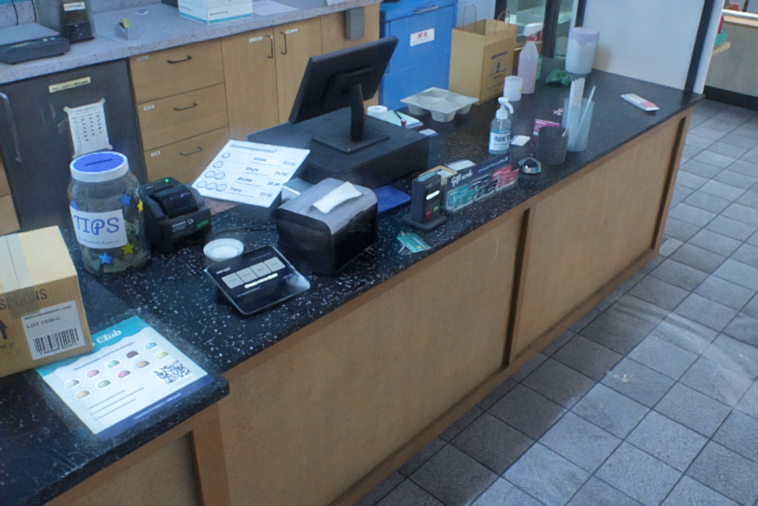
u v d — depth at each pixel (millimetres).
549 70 3289
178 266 1810
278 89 3752
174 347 1478
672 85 3194
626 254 3171
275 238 1938
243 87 3584
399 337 2041
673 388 2624
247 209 2079
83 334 1437
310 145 2222
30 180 2970
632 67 3288
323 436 1940
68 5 2979
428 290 2064
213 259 1834
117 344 1484
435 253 1983
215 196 2107
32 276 1365
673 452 2357
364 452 2129
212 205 2088
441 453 2337
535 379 2655
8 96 2788
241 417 1663
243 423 1676
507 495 2196
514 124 2696
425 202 1959
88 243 1714
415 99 2811
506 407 2526
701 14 2976
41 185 3012
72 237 1926
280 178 2092
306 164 2127
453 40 2831
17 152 2848
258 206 2096
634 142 2730
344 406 1962
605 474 2273
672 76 3179
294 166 2114
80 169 1654
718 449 2372
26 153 2918
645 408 2532
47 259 1418
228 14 3412
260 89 3666
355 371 1940
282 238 1801
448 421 2423
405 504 2161
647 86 3111
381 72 2280
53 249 1451
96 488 1288
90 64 3016
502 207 2115
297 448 1872
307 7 3721
